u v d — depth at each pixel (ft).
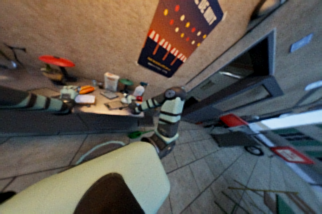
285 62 2.675
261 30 1.696
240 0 1.265
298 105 9.848
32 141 2.300
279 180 7.350
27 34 1.279
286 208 2.536
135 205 0.183
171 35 1.552
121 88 2.684
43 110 0.727
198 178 3.792
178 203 2.734
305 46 2.211
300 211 5.343
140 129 4.465
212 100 4.914
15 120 1.479
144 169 0.510
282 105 8.597
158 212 2.362
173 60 2.037
